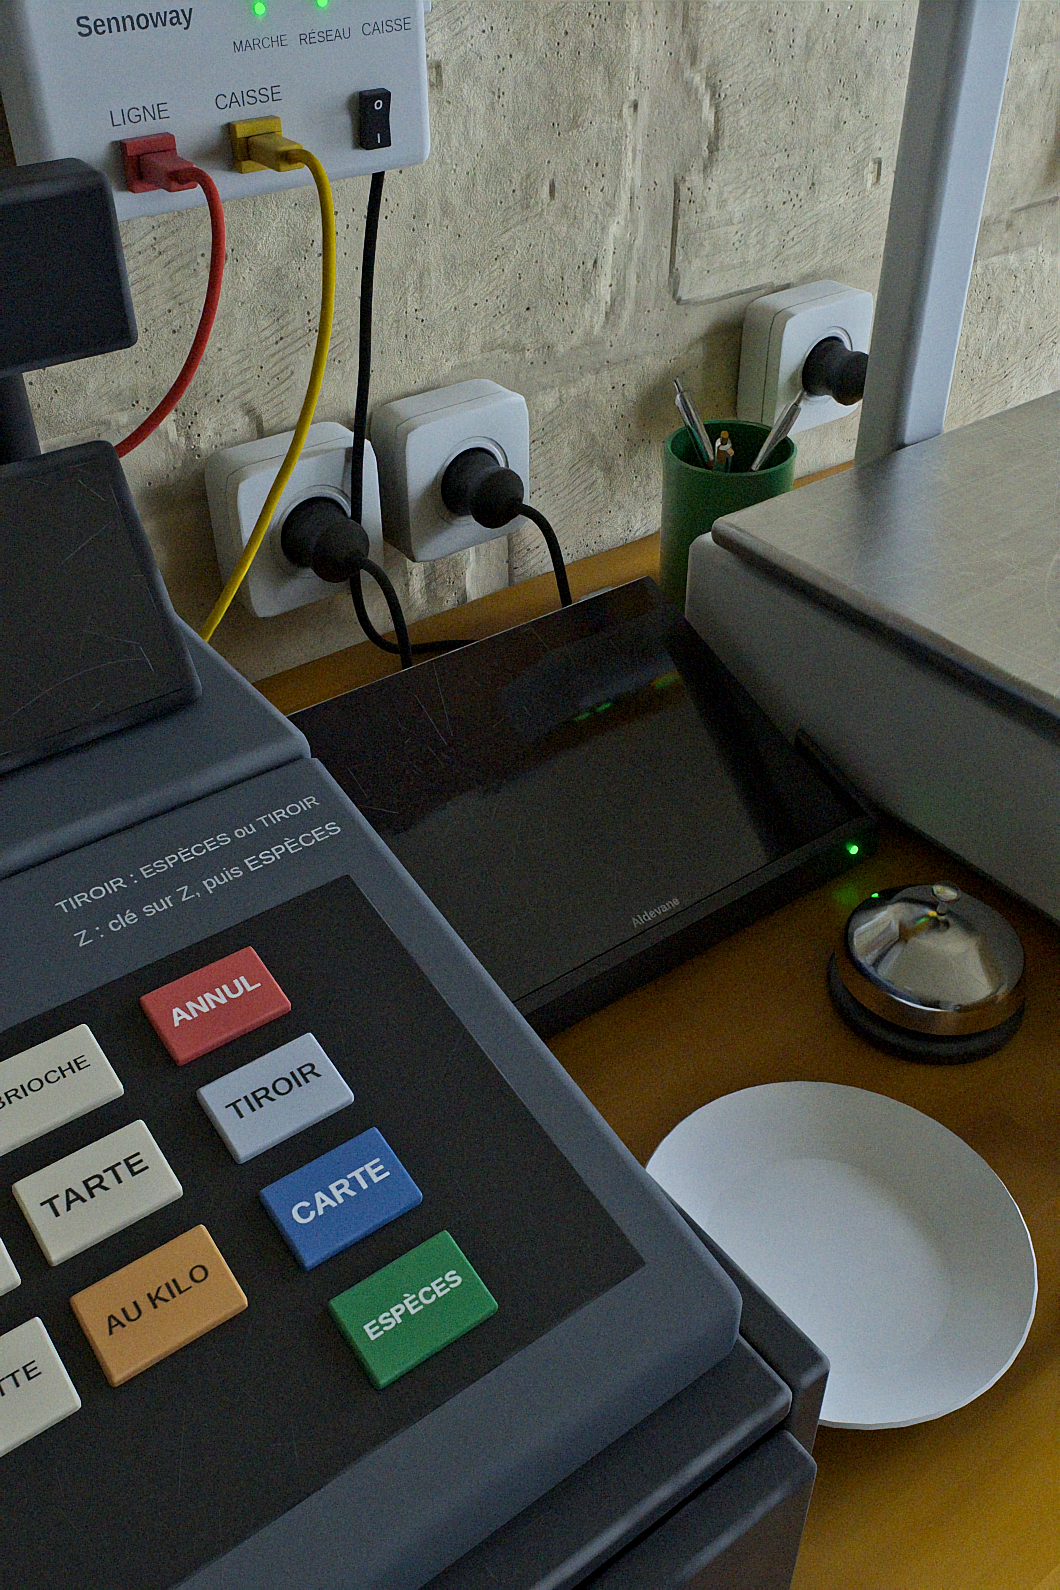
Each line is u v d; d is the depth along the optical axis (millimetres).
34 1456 314
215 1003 393
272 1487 316
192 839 436
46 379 666
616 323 863
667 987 621
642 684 695
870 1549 433
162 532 742
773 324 892
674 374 908
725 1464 357
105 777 448
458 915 601
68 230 453
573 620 709
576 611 713
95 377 681
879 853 692
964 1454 456
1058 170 1035
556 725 669
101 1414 322
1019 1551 433
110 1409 323
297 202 697
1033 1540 435
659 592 733
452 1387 335
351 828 446
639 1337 349
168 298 682
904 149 702
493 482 765
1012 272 1065
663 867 638
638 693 692
